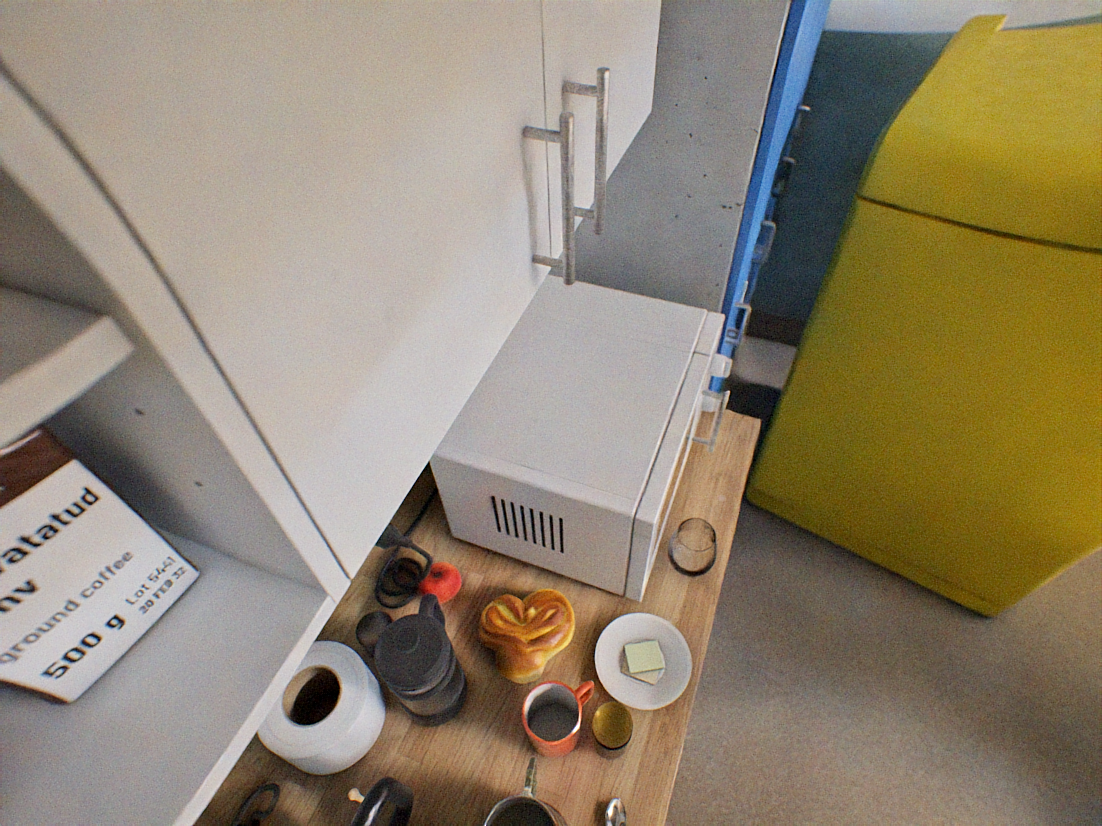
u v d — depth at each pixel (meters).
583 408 0.997
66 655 0.386
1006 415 1.508
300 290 0.334
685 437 0.998
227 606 0.440
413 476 0.518
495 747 0.935
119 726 0.395
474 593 1.090
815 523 2.127
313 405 0.370
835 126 2.065
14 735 0.398
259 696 0.401
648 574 1.042
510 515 1.001
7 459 0.320
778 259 2.482
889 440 1.740
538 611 1.015
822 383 1.742
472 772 0.915
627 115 0.827
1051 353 1.368
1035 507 1.627
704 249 1.137
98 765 0.383
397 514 1.194
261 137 0.284
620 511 0.876
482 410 0.998
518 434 0.966
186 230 0.261
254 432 0.330
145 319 0.254
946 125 1.283
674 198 1.086
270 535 0.393
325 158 0.325
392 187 0.386
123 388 0.307
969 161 1.238
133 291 0.247
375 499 0.469
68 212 0.221
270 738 0.852
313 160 0.318
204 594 0.446
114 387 0.310
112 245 0.235
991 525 1.735
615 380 1.034
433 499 1.214
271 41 0.277
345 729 0.856
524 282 0.637
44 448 0.331
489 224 0.526
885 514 1.924
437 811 0.885
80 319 0.252
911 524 1.892
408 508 1.202
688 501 1.199
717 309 1.222
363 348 0.402
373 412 0.434
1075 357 1.351
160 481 0.394
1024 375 1.425
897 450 1.746
